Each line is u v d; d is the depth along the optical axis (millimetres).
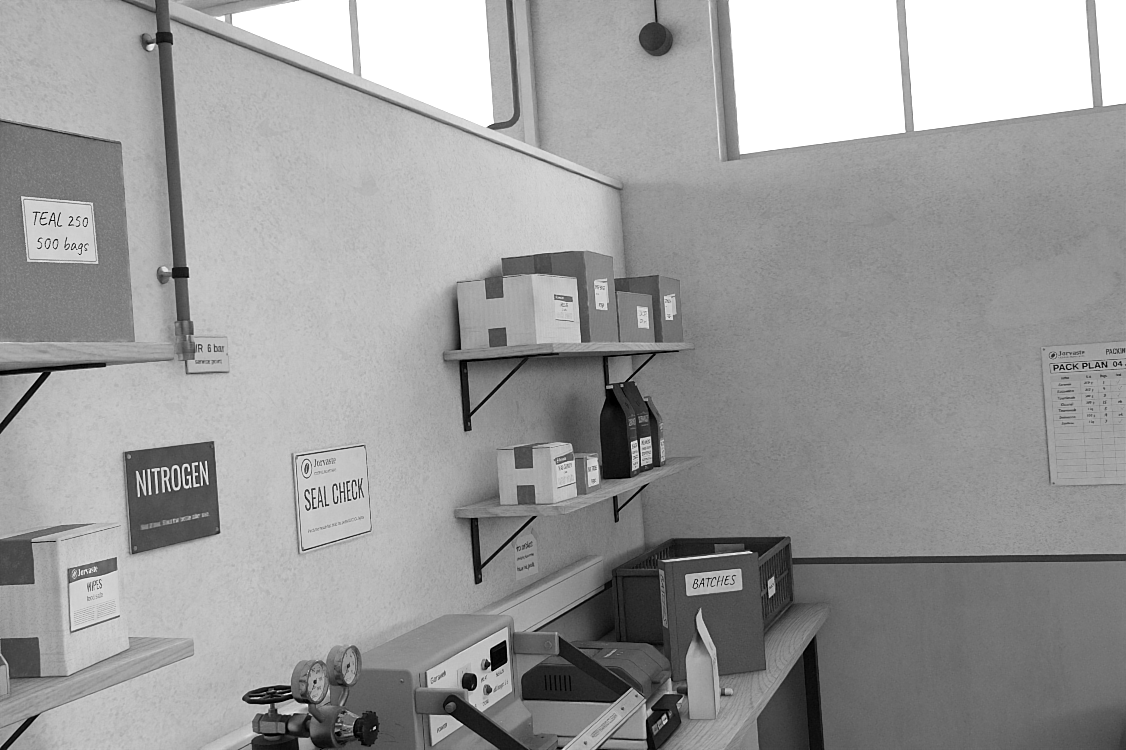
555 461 2734
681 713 2757
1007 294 3692
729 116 4105
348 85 2447
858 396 3855
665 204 4067
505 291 2746
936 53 3884
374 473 2445
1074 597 3642
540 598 3100
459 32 4476
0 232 1271
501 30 4265
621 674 2491
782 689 3960
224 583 1970
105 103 1784
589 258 3001
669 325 3631
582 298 2969
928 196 3767
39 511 1613
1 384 1567
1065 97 3751
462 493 2818
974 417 3733
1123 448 3582
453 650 2128
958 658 3763
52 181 1338
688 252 4042
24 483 1592
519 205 3265
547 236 3446
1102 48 3712
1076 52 3738
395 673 1989
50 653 1310
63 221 1347
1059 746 3665
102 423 1734
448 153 2871
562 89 4189
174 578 1856
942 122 3881
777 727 3968
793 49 4044
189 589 1887
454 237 2871
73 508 1670
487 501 2875
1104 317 3597
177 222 1855
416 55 4541
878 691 3851
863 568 3860
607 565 3739
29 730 1572
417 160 2717
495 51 4275
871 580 3852
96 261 1387
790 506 3939
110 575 1400
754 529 3982
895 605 3827
